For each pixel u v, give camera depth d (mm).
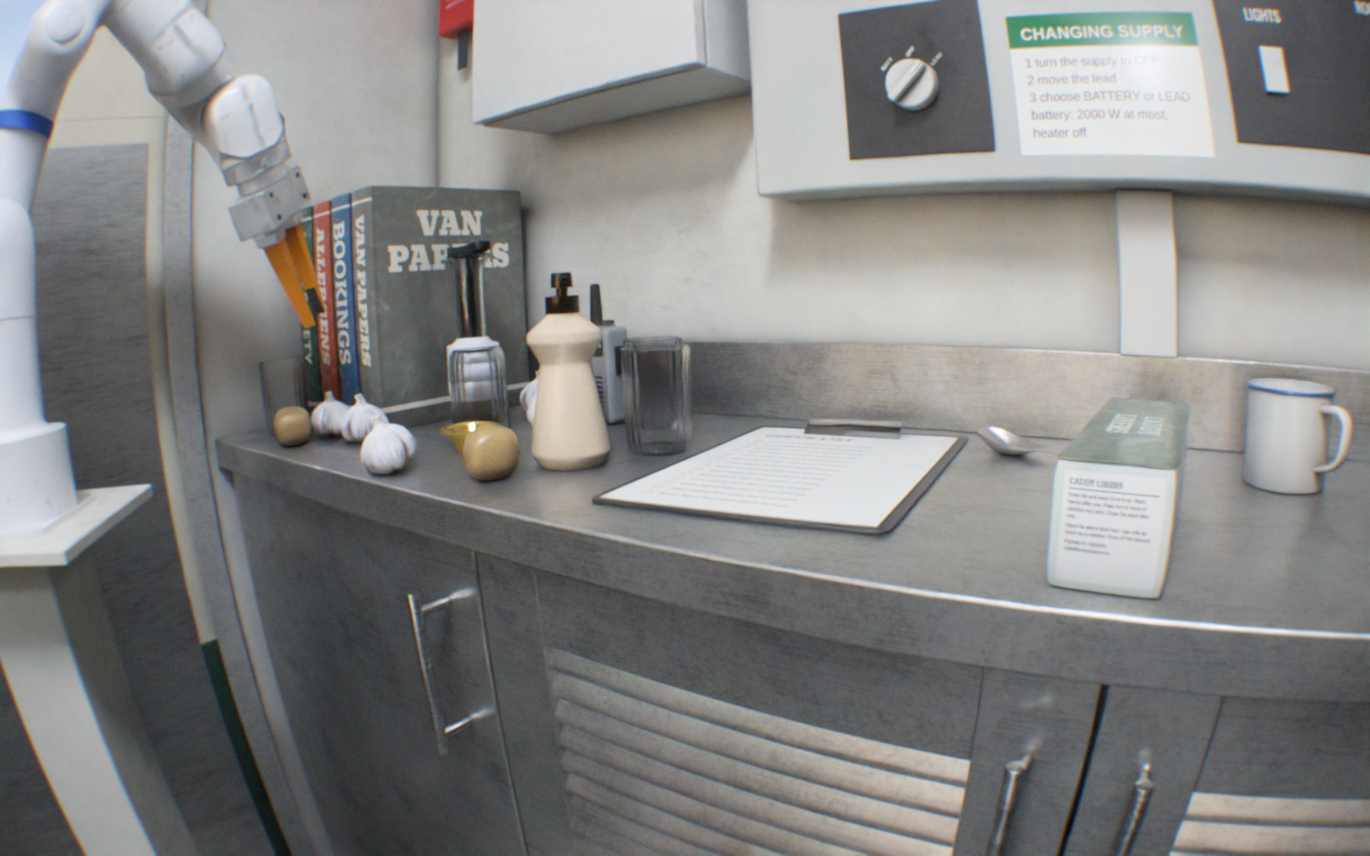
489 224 1036
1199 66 510
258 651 993
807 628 429
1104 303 686
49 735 451
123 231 789
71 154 699
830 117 735
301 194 724
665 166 962
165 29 515
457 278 933
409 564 693
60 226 705
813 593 423
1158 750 330
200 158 870
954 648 378
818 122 744
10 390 434
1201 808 317
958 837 409
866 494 557
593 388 698
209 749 906
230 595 947
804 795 479
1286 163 480
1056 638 344
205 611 925
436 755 742
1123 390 676
